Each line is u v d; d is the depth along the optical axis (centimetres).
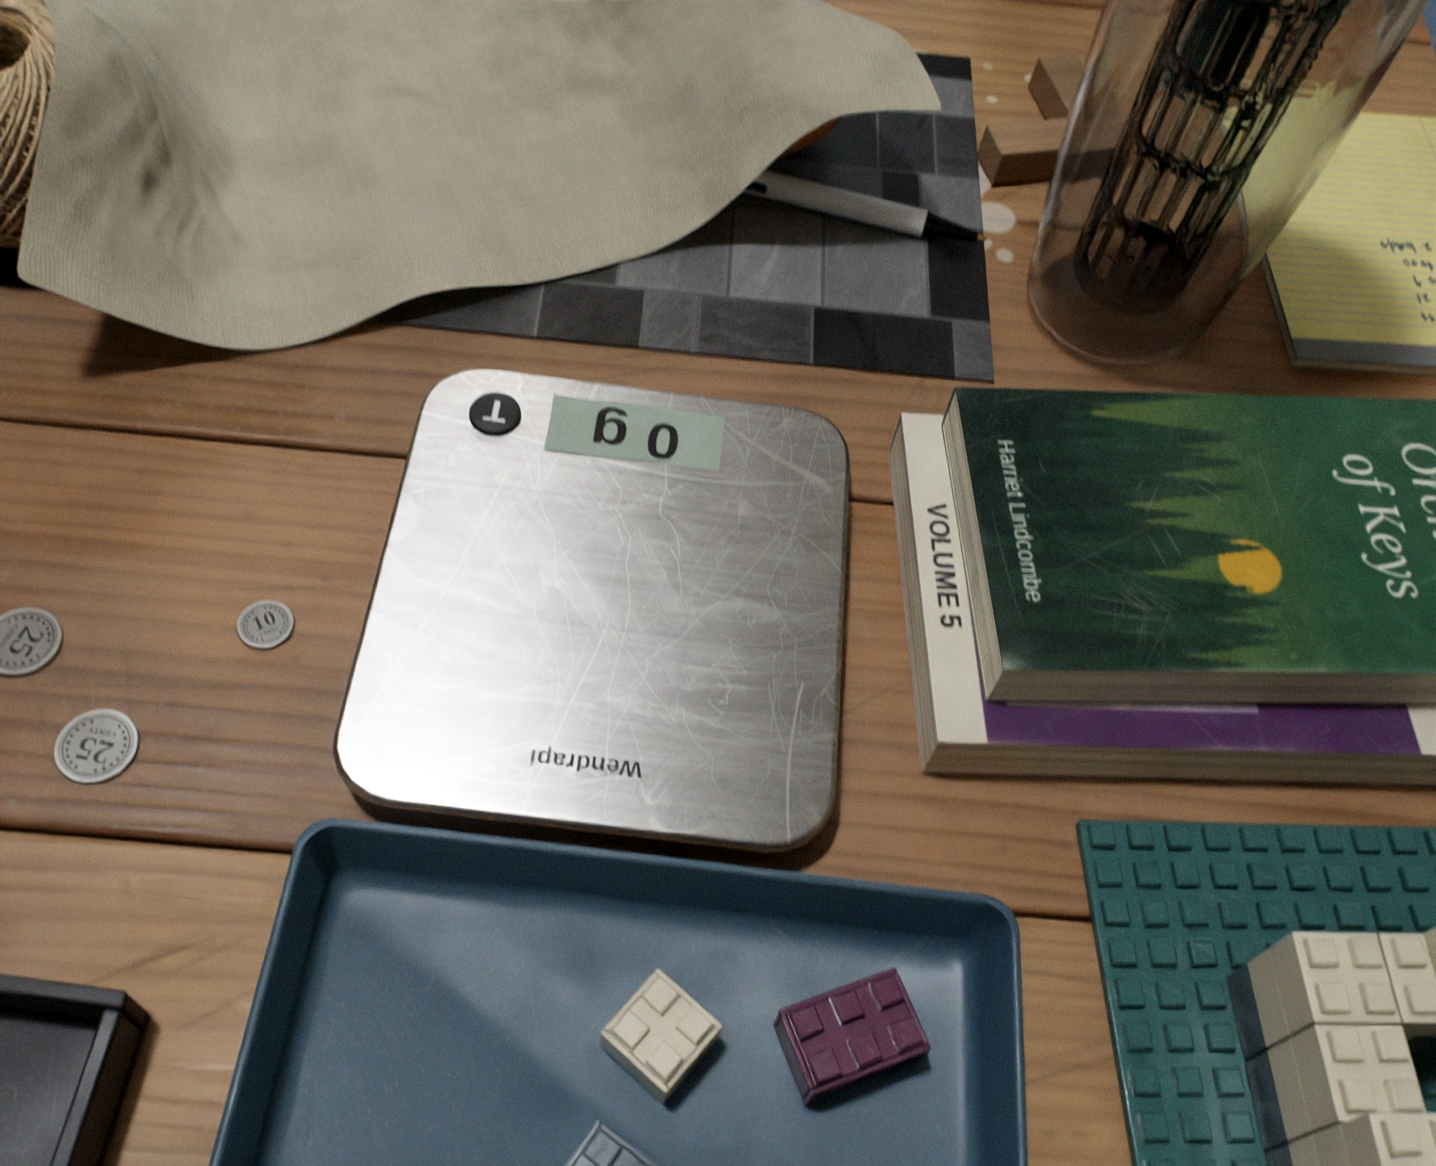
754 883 37.6
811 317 52.2
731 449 46.5
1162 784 43.0
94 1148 34.1
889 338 51.9
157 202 48.8
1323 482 44.4
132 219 47.7
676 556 44.0
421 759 39.6
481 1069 36.6
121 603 43.6
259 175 53.7
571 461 45.7
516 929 38.7
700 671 41.8
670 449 46.2
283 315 50.1
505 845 37.2
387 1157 35.3
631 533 44.3
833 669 42.2
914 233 54.6
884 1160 36.2
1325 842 41.6
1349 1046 34.0
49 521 45.0
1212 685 41.1
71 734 40.9
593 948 38.5
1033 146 56.1
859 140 57.8
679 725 40.8
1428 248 56.4
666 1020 36.1
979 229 55.5
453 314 50.9
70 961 37.5
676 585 43.4
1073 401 45.4
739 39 51.1
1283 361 53.2
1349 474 44.6
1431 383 53.1
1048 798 42.5
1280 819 42.7
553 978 38.0
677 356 50.9
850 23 50.6
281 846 39.8
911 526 45.2
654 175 53.8
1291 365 53.0
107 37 48.0
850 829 41.4
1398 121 60.7
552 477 45.3
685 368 50.6
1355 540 43.2
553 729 40.4
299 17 57.2
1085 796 42.6
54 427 47.0
